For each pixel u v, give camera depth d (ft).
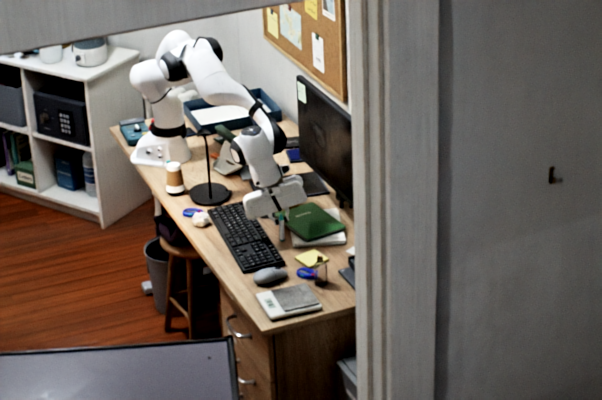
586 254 8.642
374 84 7.486
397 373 8.213
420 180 7.720
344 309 11.890
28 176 19.299
